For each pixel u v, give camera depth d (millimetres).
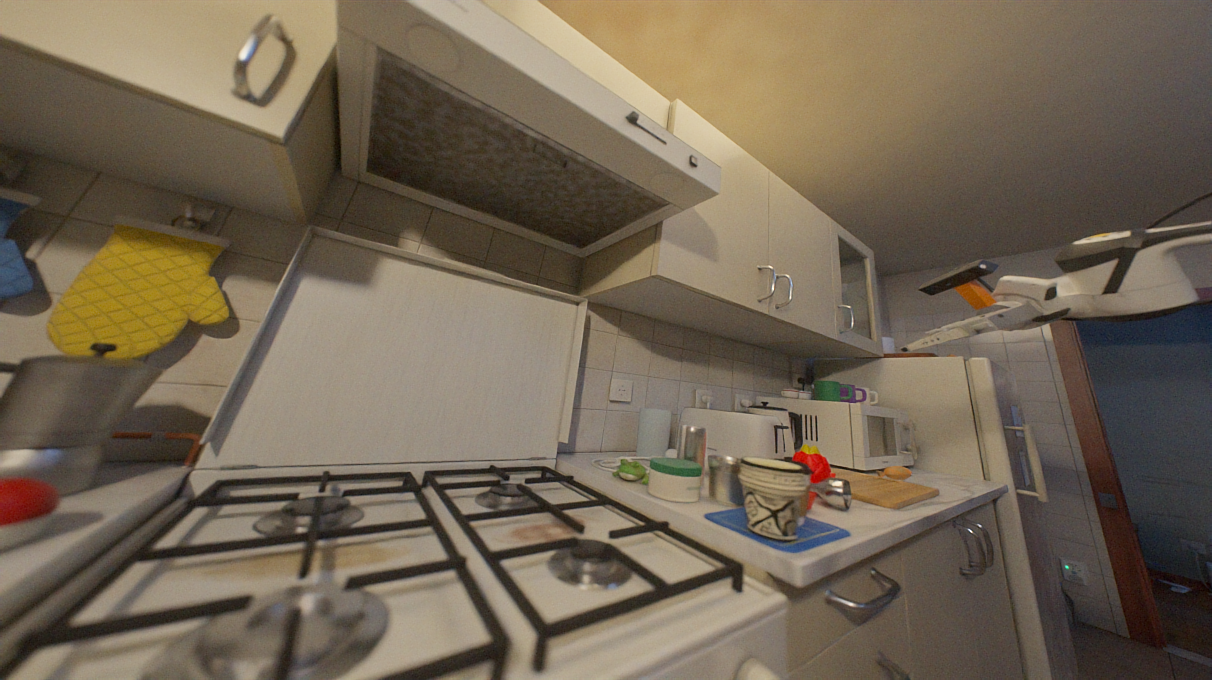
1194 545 2191
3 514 264
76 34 328
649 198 694
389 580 298
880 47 1045
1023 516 1109
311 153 520
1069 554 1722
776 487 441
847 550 444
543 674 249
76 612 231
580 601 340
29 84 358
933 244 2162
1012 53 1027
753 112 1319
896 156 1471
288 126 412
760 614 347
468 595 298
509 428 770
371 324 664
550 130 532
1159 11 894
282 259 644
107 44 339
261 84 403
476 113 516
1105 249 523
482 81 456
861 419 1071
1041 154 1387
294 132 430
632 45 1110
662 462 609
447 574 364
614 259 891
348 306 649
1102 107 1167
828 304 1218
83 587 295
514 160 616
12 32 307
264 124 398
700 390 1224
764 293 979
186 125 399
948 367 1306
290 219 634
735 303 895
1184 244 484
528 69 441
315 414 586
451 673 218
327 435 589
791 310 1054
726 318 1056
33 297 484
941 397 1296
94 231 524
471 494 626
